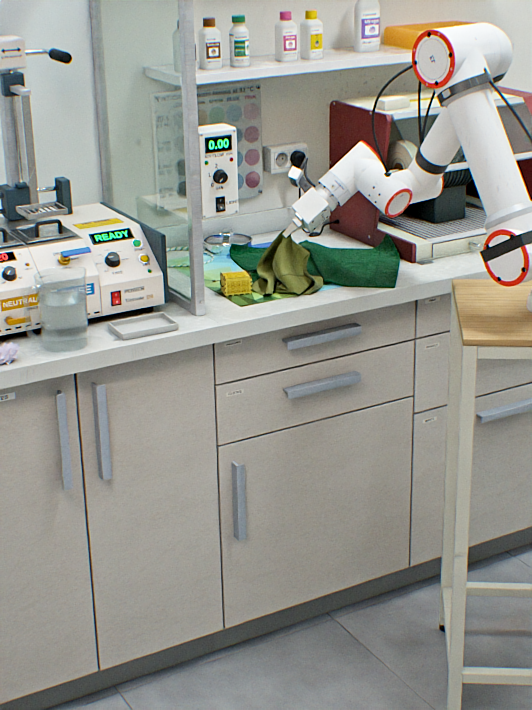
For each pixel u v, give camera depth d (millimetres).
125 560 2793
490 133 2464
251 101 3205
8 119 2742
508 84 3628
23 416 2553
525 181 3286
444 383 3112
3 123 2755
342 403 2966
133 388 2663
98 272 2680
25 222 2821
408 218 3287
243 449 2861
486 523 3348
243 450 2862
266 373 2838
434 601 3283
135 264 2722
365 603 3283
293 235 3321
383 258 3098
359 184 2822
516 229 2445
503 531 3391
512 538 3514
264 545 2982
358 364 2954
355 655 3064
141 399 2682
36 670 2765
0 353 2475
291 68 3019
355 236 3268
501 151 2465
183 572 2885
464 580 2678
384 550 3188
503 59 2533
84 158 3025
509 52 2548
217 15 3098
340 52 3212
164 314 2704
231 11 3114
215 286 2921
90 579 2762
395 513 3167
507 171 2462
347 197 2850
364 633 3151
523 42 3607
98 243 2723
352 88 3363
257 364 2807
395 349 2997
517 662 3027
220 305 2797
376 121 3078
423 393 3087
